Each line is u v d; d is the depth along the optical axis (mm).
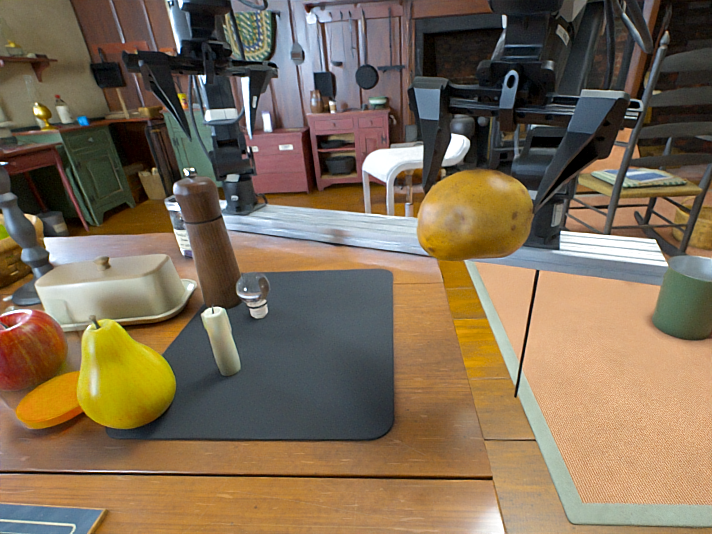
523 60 268
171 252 688
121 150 4175
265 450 303
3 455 314
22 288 565
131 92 3916
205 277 471
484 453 288
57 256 705
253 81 452
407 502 259
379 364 382
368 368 377
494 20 3453
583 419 1195
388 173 1604
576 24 294
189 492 275
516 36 272
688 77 3797
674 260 1541
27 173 2992
